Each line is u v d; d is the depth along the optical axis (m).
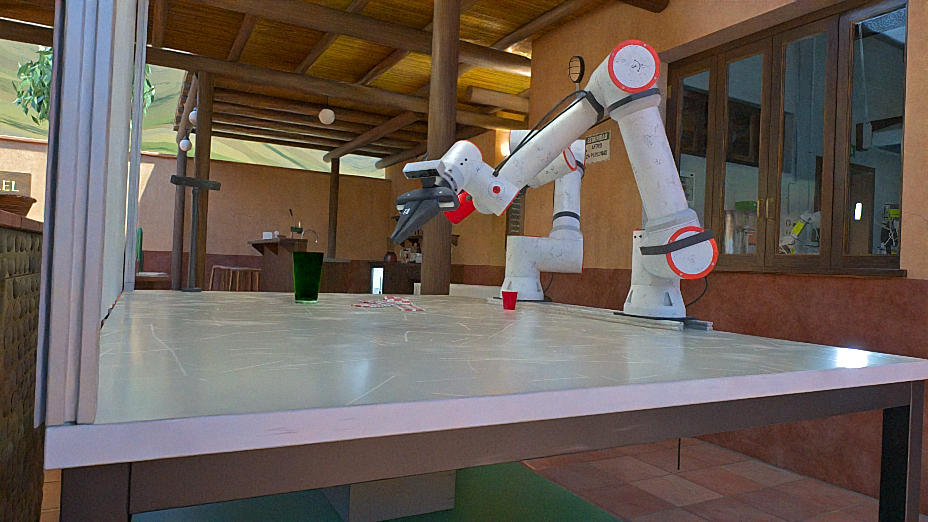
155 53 5.002
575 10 4.020
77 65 0.425
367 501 1.497
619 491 2.427
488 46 4.986
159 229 8.337
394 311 1.566
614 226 3.905
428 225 2.871
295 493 1.669
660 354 0.947
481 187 1.326
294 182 9.219
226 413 0.479
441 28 2.876
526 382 0.666
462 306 1.874
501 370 0.737
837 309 2.628
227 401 0.519
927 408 2.309
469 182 1.329
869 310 2.512
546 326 1.334
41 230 1.439
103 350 0.754
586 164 4.180
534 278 1.969
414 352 0.856
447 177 1.273
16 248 1.255
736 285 3.083
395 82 6.112
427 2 4.205
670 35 3.548
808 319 2.741
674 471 2.702
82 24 0.427
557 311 1.740
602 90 1.355
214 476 0.482
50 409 0.420
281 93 6.702
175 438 0.459
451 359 0.806
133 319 1.115
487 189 1.325
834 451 2.612
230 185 8.776
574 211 2.029
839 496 2.470
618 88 1.290
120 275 1.717
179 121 7.962
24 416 1.444
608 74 1.289
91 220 0.430
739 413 0.788
